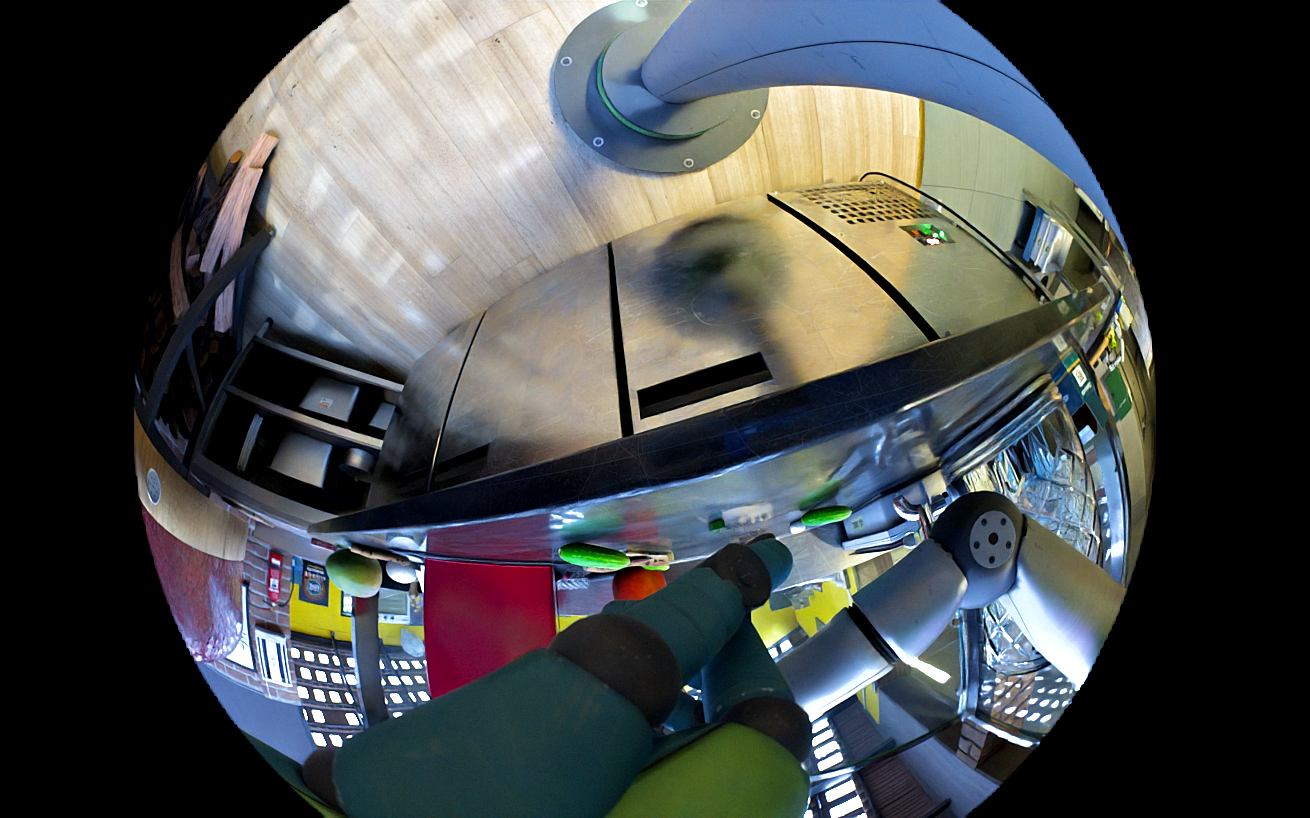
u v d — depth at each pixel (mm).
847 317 309
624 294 499
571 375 436
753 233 472
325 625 1762
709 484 118
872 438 108
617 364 421
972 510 103
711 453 112
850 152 483
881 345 272
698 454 114
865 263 345
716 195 670
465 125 370
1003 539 72
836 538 545
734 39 74
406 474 514
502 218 641
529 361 504
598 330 469
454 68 210
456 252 688
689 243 523
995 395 101
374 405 964
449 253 683
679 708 61
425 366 776
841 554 522
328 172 257
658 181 626
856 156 489
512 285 849
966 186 394
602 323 476
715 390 329
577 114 405
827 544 548
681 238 545
